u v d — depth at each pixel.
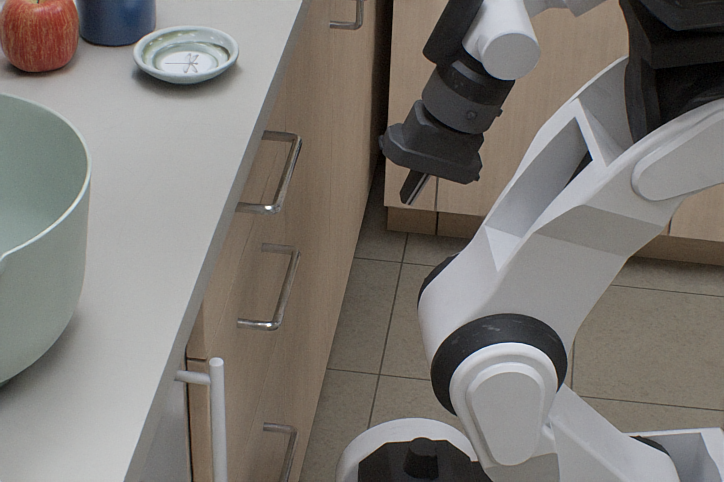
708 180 1.500
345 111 2.268
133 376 1.095
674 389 2.516
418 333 2.614
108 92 1.410
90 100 1.398
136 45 1.435
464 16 1.732
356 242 2.632
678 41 1.437
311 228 2.030
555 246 1.576
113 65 1.450
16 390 1.078
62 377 1.091
